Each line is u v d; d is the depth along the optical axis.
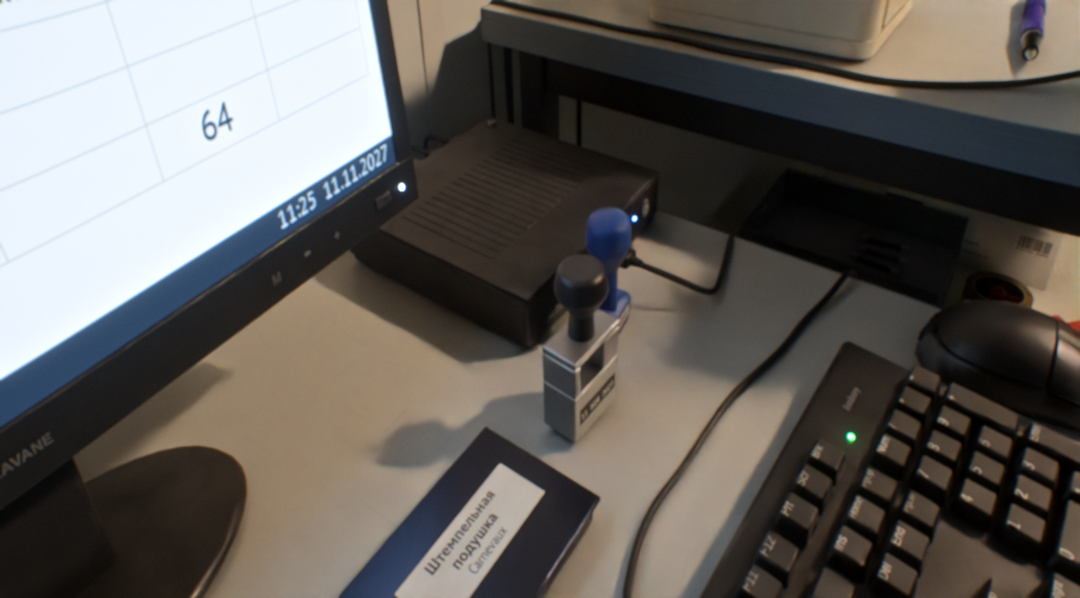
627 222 0.448
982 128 0.463
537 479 0.378
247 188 0.335
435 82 0.702
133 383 0.305
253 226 0.341
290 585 0.357
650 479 0.395
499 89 0.790
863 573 0.322
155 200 0.300
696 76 0.569
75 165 0.273
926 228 1.416
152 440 0.434
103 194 0.283
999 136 0.460
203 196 0.318
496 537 0.353
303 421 0.439
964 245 1.450
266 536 0.379
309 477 0.407
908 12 0.612
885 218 1.456
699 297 0.514
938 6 0.619
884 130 0.499
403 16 0.651
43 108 0.261
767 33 0.561
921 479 0.356
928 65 0.526
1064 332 0.417
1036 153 0.451
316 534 0.379
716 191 1.444
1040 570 0.333
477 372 0.464
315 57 0.354
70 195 0.273
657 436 0.418
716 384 0.448
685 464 0.397
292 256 0.361
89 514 0.339
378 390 0.456
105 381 0.295
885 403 0.404
